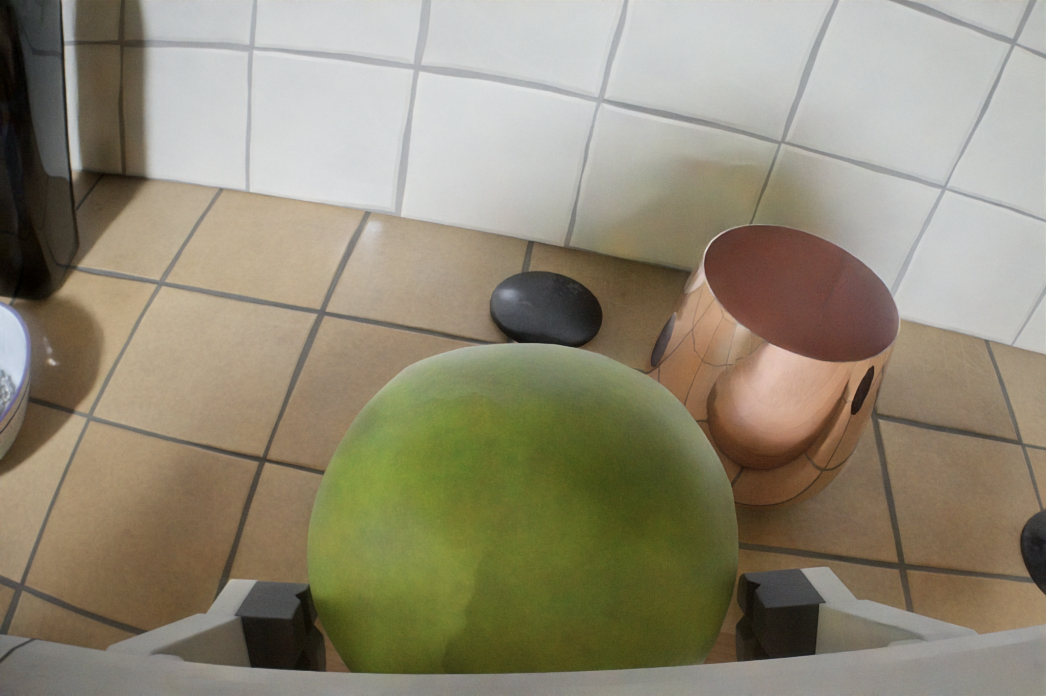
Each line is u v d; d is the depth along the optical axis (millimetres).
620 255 540
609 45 444
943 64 449
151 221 457
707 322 361
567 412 120
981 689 85
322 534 118
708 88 462
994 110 467
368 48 437
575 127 478
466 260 505
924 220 522
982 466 499
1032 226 523
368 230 501
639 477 119
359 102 460
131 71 424
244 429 381
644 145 487
